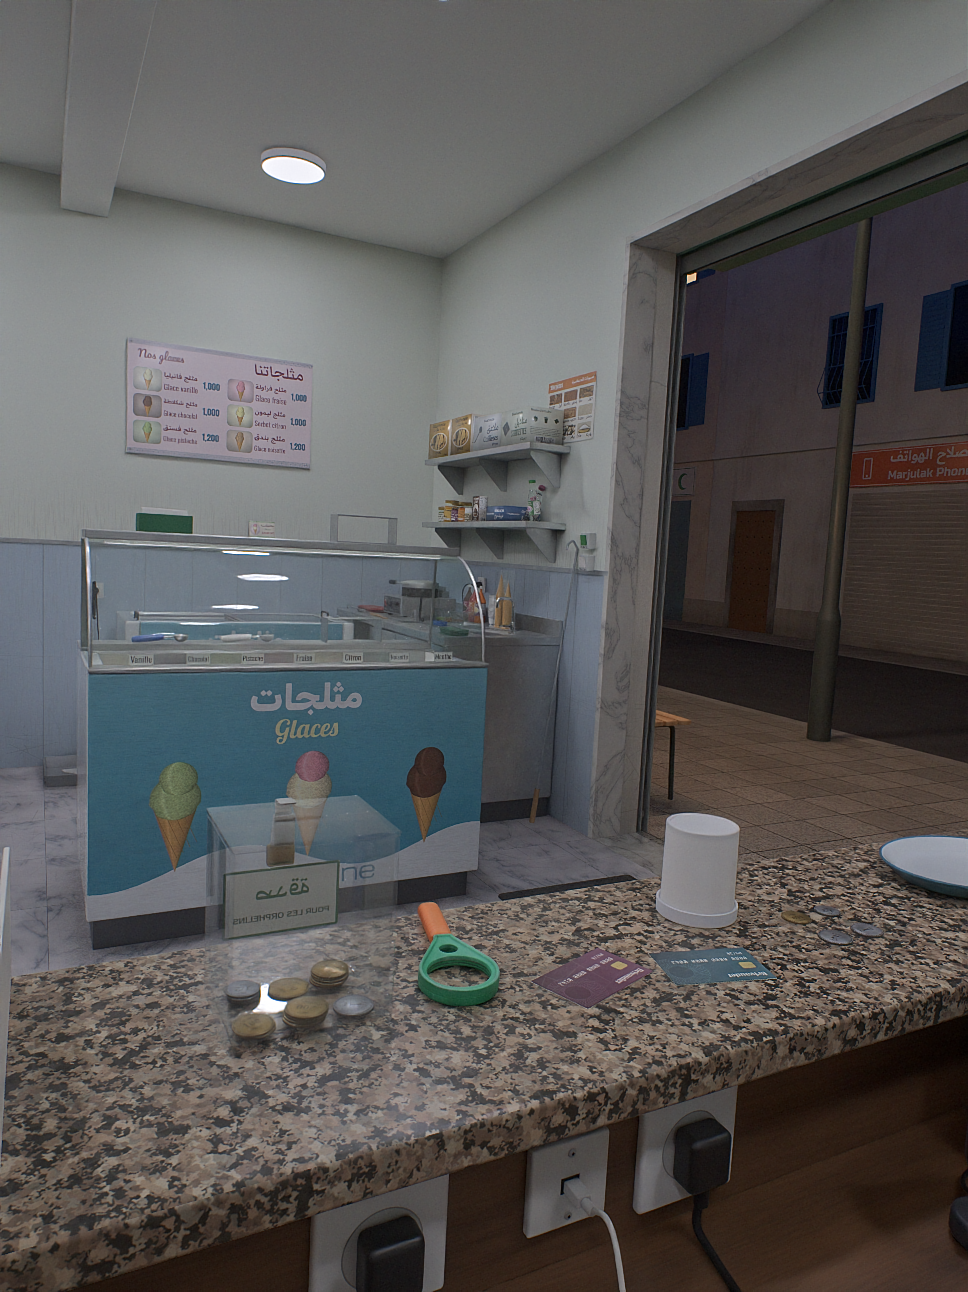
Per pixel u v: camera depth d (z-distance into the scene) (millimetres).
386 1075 539
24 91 3628
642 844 3956
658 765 5491
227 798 2773
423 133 3814
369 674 2943
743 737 6520
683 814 832
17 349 4471
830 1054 635
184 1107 499
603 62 3194
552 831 4074
